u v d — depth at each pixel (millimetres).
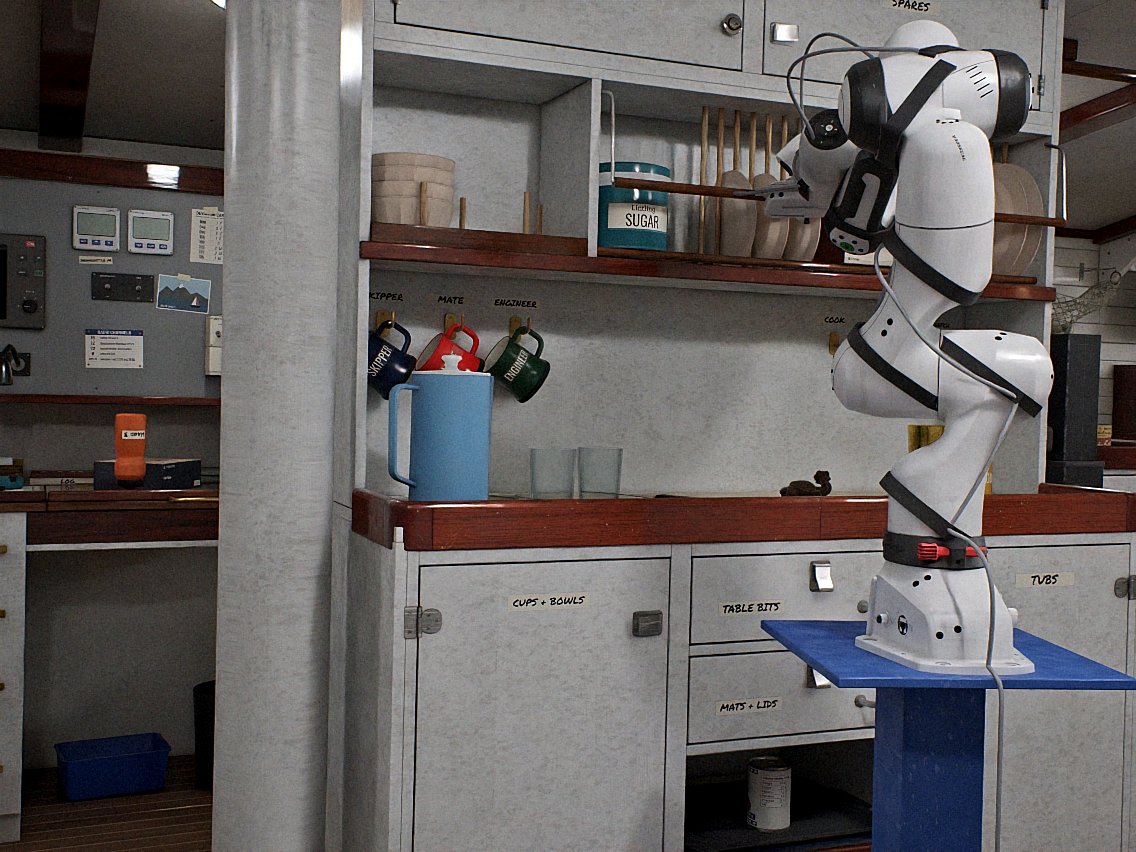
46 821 3172
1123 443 5037
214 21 3003
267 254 1868
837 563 2072
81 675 3623
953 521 1499
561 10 2117
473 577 1829
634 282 2383
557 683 1886
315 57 1884
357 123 2014
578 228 2188
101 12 2944
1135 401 5220
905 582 1509
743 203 2302
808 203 2069
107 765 3345
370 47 1994
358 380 2006
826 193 1971
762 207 2354
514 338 2300
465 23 2053
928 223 1445
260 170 1865
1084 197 4782
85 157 3465
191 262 3600
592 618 1905
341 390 2099
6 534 2986
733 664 2003
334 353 1953
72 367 3490
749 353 2549
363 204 1999
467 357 2239
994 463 2666
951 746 1524
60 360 3477
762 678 2025
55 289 3466
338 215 2133
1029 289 2509
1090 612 2286
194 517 3149
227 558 1902
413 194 2086
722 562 1989
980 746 1528
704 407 2514
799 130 2412
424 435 1934
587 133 2157
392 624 1789
